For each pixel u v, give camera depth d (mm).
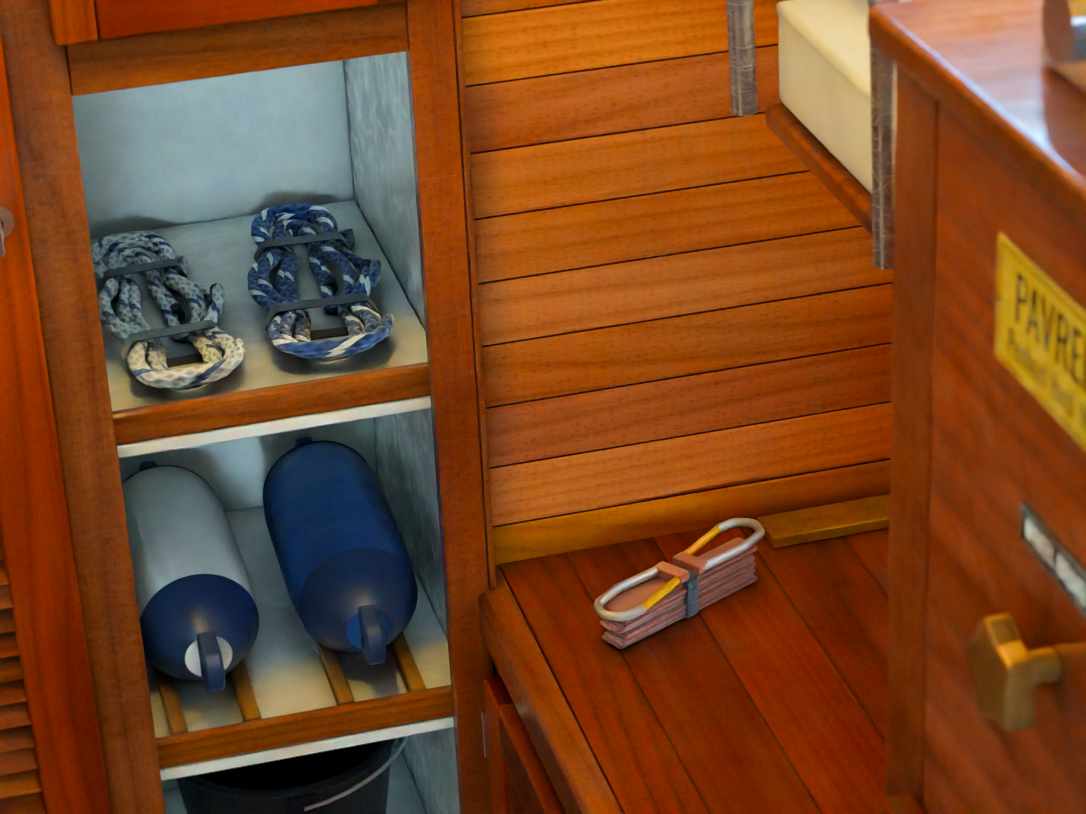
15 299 2317
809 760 2325
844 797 2275
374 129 2738
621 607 2484
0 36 2217
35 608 2450
